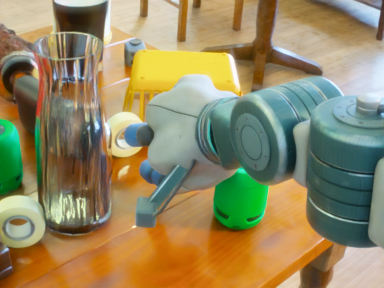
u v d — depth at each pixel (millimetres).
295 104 409
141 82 766
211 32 3052
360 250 1731
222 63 824
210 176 556
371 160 339
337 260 829
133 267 600
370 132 341
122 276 589
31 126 763
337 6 3560
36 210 593
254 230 660
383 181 335
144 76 770
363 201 352
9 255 567
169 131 538
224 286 586
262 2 2556
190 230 654
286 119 400
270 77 2657
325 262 806
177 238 641
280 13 3368
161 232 648
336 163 350
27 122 767
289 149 399
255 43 2671
